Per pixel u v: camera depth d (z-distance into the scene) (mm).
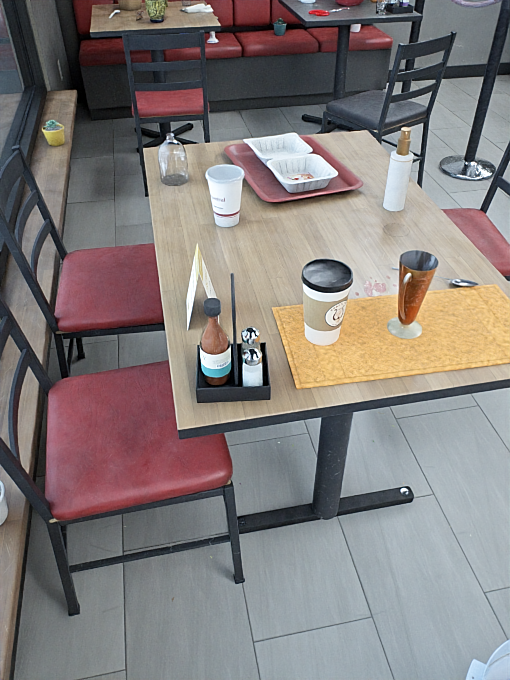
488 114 4160
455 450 1835
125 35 2632
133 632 1410
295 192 1572
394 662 1357
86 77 3830
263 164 1719
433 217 1476
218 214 1417
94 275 1765
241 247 1366
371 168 1703
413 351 1076
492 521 1642
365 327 1130
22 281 1766
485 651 1375
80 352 2154
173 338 1112
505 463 1796
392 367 1043
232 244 1376
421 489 1723
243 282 1255
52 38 3517
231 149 1772
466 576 1517
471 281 1241
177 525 1633
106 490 1182
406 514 1659
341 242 1382
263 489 1724
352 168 1703
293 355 1068
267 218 1473
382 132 2804
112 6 3473
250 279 1264
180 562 1548
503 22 2902
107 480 1198
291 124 4014
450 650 1377
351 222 1456
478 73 4828
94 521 1644
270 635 1404
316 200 1548
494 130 3923
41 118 2845
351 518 1649
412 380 1023
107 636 1404
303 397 991
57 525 1191
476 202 3123
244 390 967
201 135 3863
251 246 1369
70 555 1564
